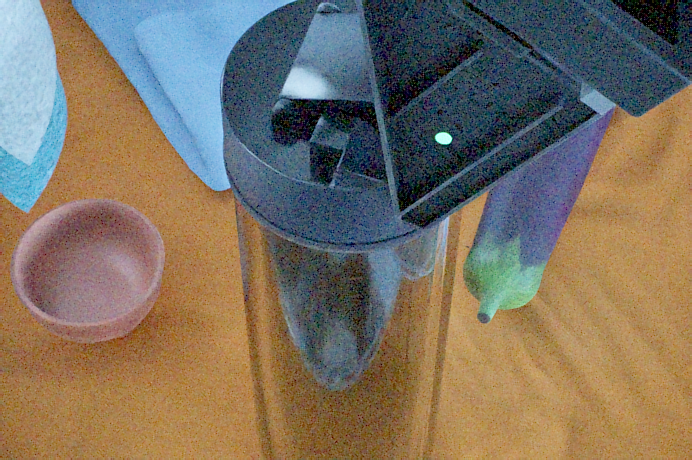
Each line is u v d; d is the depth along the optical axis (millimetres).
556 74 371
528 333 652
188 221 684
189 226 682
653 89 347
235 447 619
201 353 644
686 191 696
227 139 439
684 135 715
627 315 657
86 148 707
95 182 696
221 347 646
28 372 638
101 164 702
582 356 645
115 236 662
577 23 335
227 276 667
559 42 340
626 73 344
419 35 368
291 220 437
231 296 661
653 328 654
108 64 737
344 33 436
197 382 636
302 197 425
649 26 361
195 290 663
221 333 650
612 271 670
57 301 650
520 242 629
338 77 424
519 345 648
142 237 651
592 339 650
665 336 651
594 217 687
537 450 620
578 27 336
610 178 700
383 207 427
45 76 463
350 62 427
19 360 641
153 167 701
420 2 359
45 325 627
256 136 428
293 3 458
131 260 661
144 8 743
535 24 337
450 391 635
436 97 384
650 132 716
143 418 626
